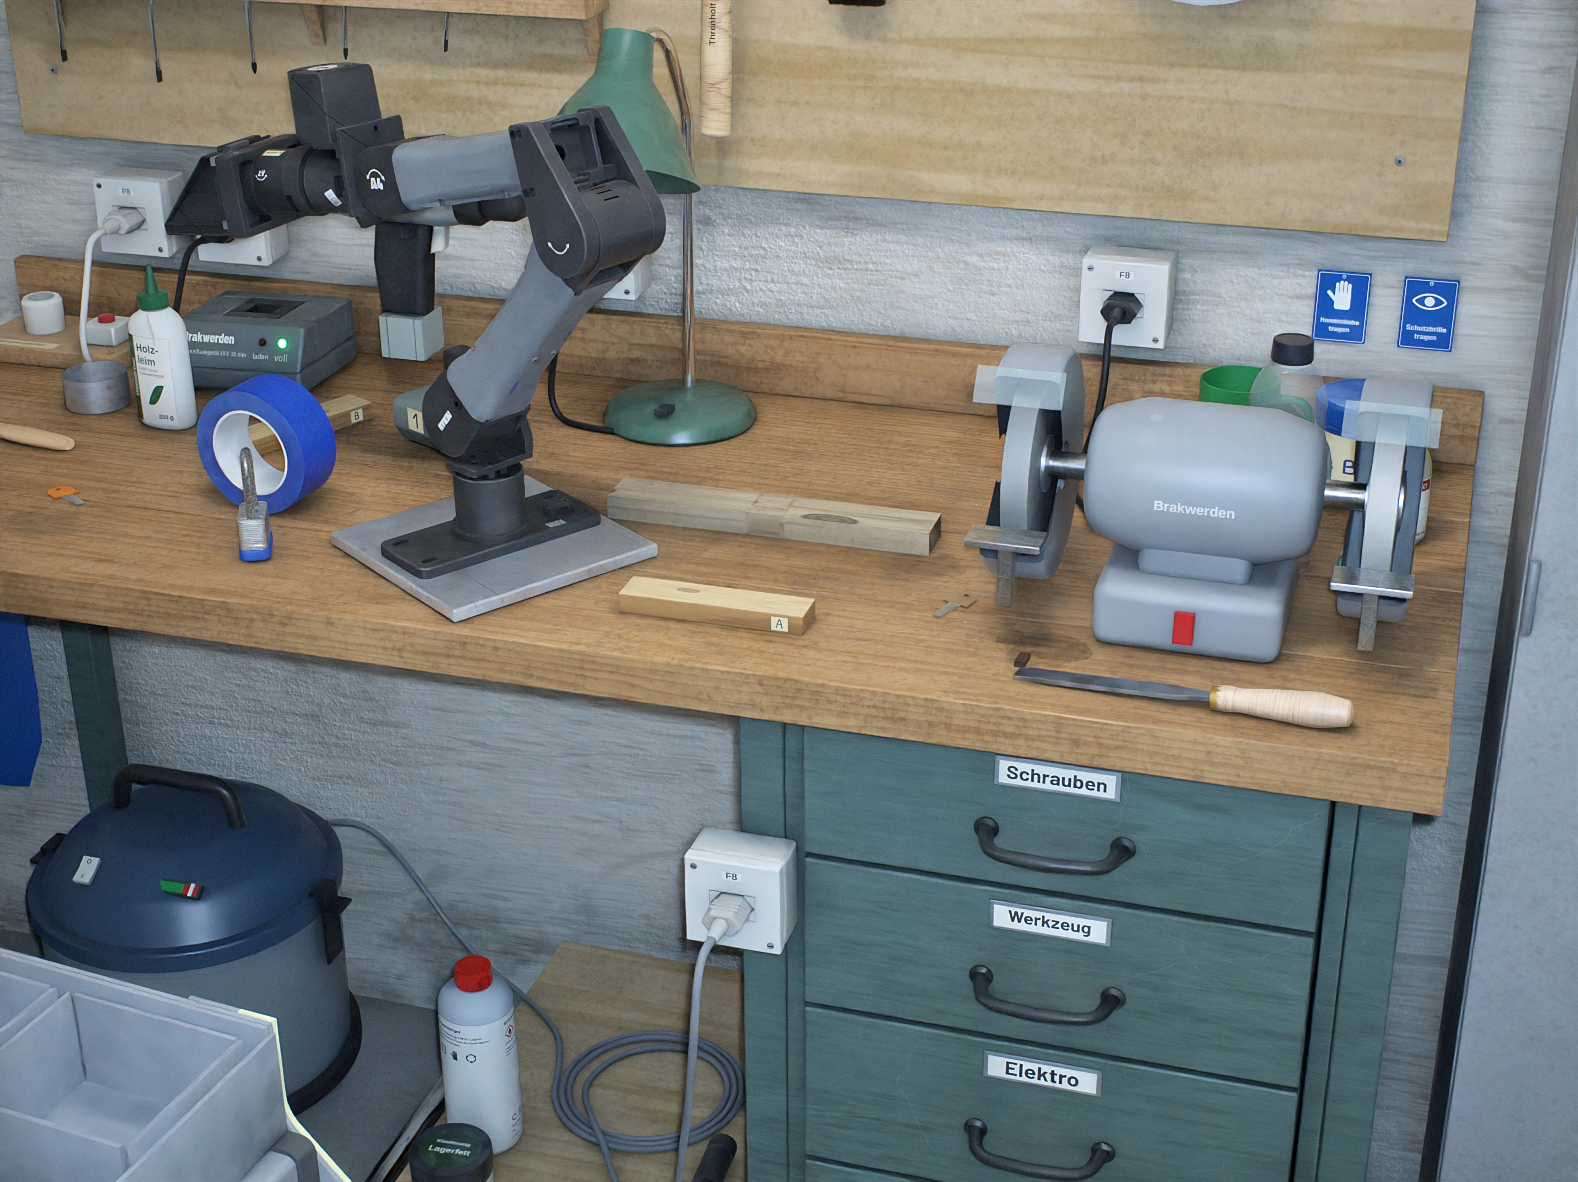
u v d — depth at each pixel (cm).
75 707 274.1
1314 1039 182.8
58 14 235.3
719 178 224.9
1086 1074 188.4
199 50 236.1
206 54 236.1
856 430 225.2
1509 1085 192.2
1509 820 182.1
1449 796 233.9
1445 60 200.0
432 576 191.4
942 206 223.4
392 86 231.3
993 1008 183.5
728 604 185.4
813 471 215.6
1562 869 182.5
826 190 222.1
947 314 227.6
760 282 232.4
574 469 216.4
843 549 199.3
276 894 245.3
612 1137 237.7
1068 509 188.9
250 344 232.4
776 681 178.0
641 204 175.1
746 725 186.5
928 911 186.6
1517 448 216.3
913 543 197.9
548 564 193.8
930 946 188.0
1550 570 172.6
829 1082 197.1
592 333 237.8
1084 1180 193.3
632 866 269.1
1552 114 203.2
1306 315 217.1
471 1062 230.2
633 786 264.0
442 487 212.6
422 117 231.7
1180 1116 187.6
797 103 219.3
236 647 272.2
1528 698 177.4
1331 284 214.5
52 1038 113.8
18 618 267.6
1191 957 180.9
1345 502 177.0
